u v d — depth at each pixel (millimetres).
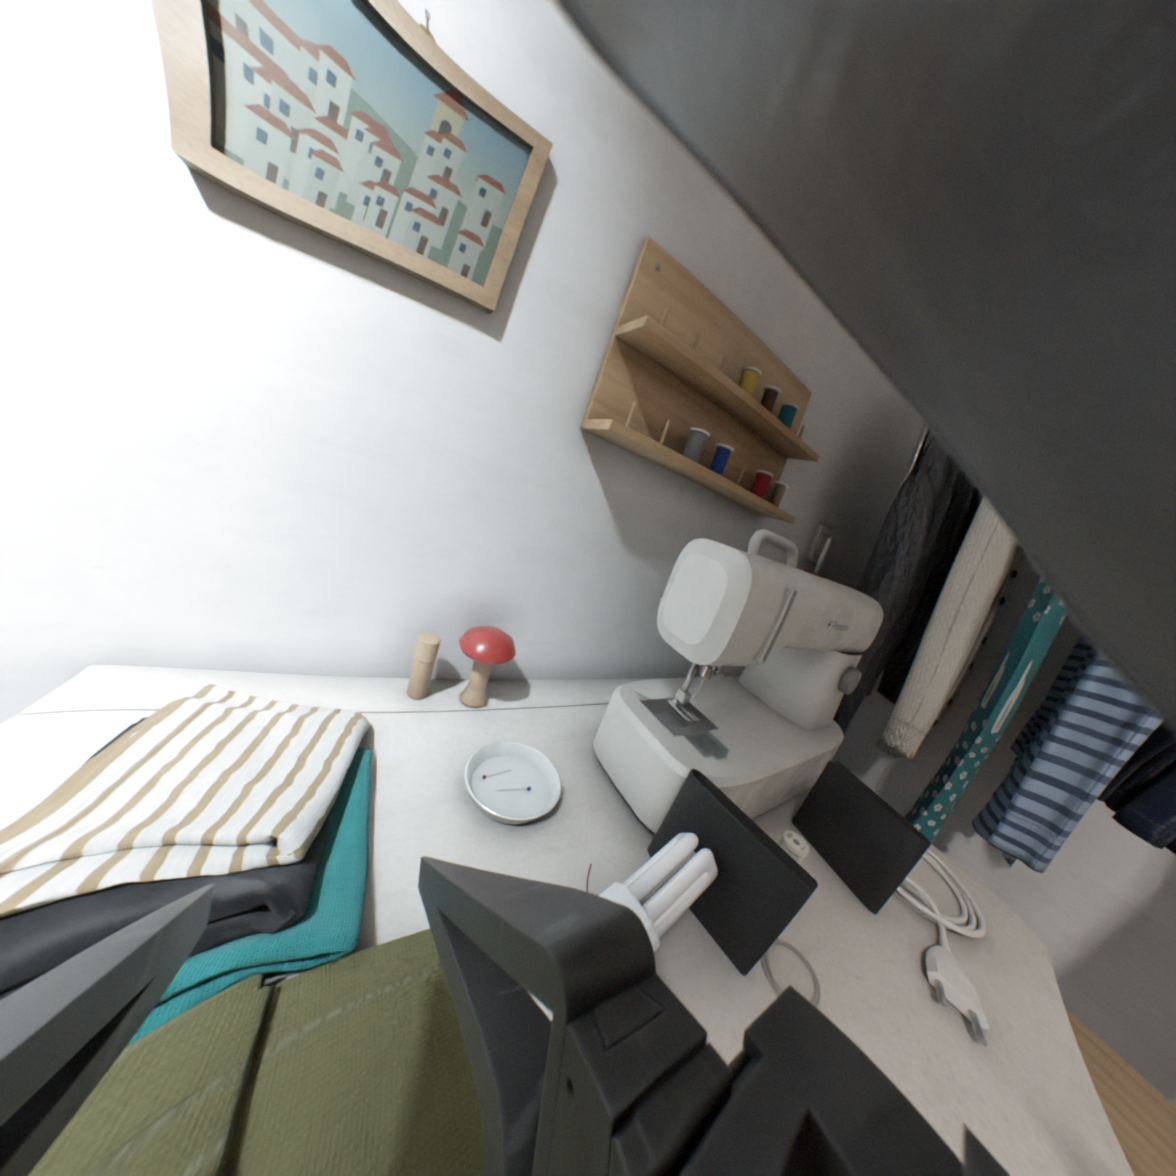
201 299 226
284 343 264
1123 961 549
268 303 248
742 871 235
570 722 452
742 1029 186
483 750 339
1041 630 402
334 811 234
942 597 506
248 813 189
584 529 476
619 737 361
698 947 230
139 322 214
